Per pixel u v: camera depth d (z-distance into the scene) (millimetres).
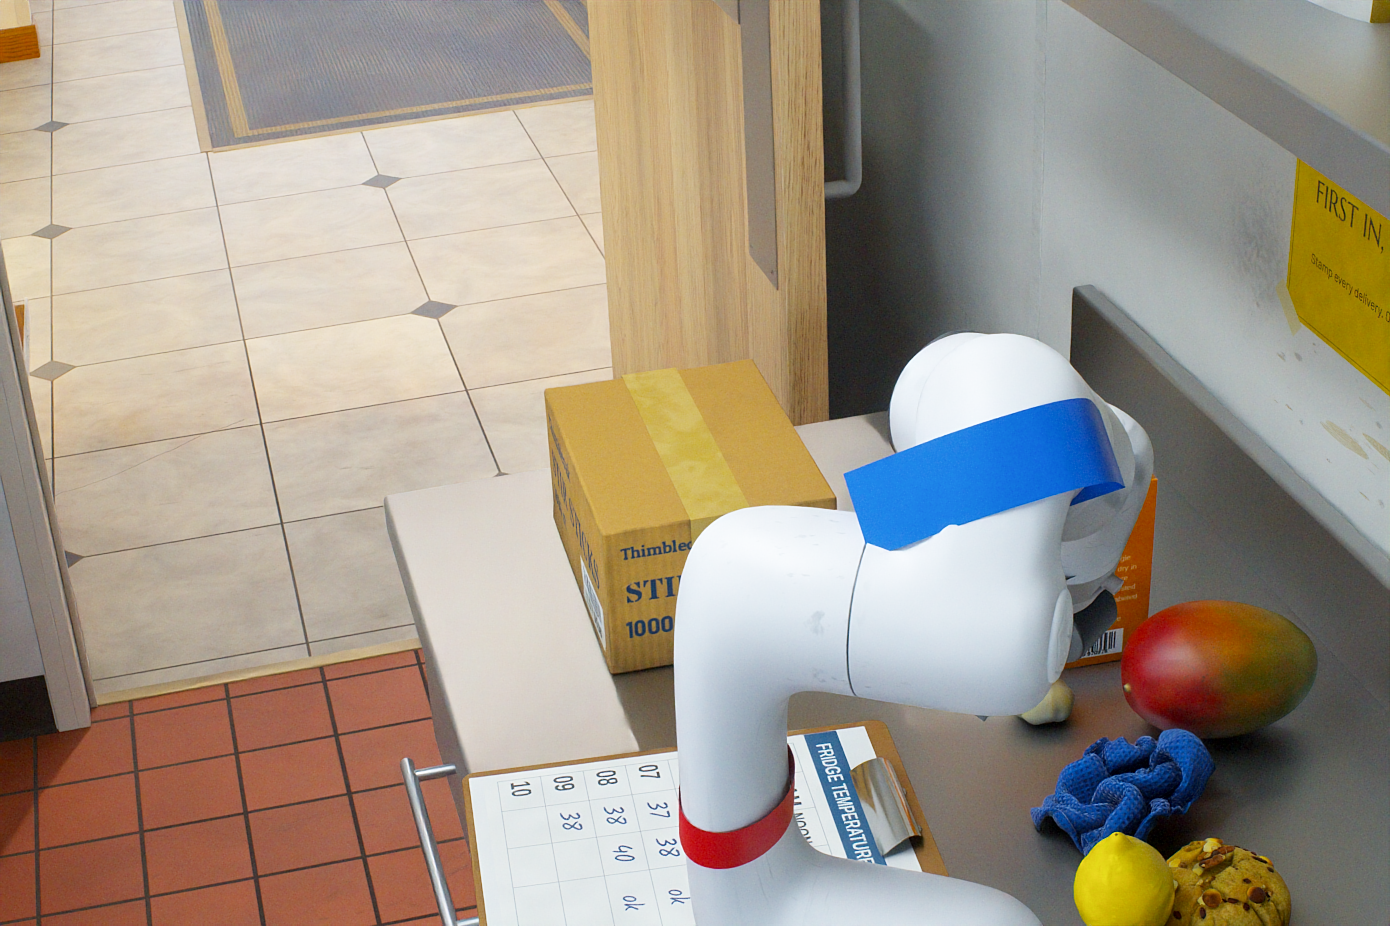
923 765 1579
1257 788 1531
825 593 916
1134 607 1662
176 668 3374
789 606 921
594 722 1648
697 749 972
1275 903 1378
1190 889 1384
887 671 914
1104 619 1210
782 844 1027
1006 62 2210
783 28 2058
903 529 915
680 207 2582
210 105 5807
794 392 2244
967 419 911
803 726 1630
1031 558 899
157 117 5746
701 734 967
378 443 4012
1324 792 1521
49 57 6307
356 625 3462
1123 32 1243
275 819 3021
